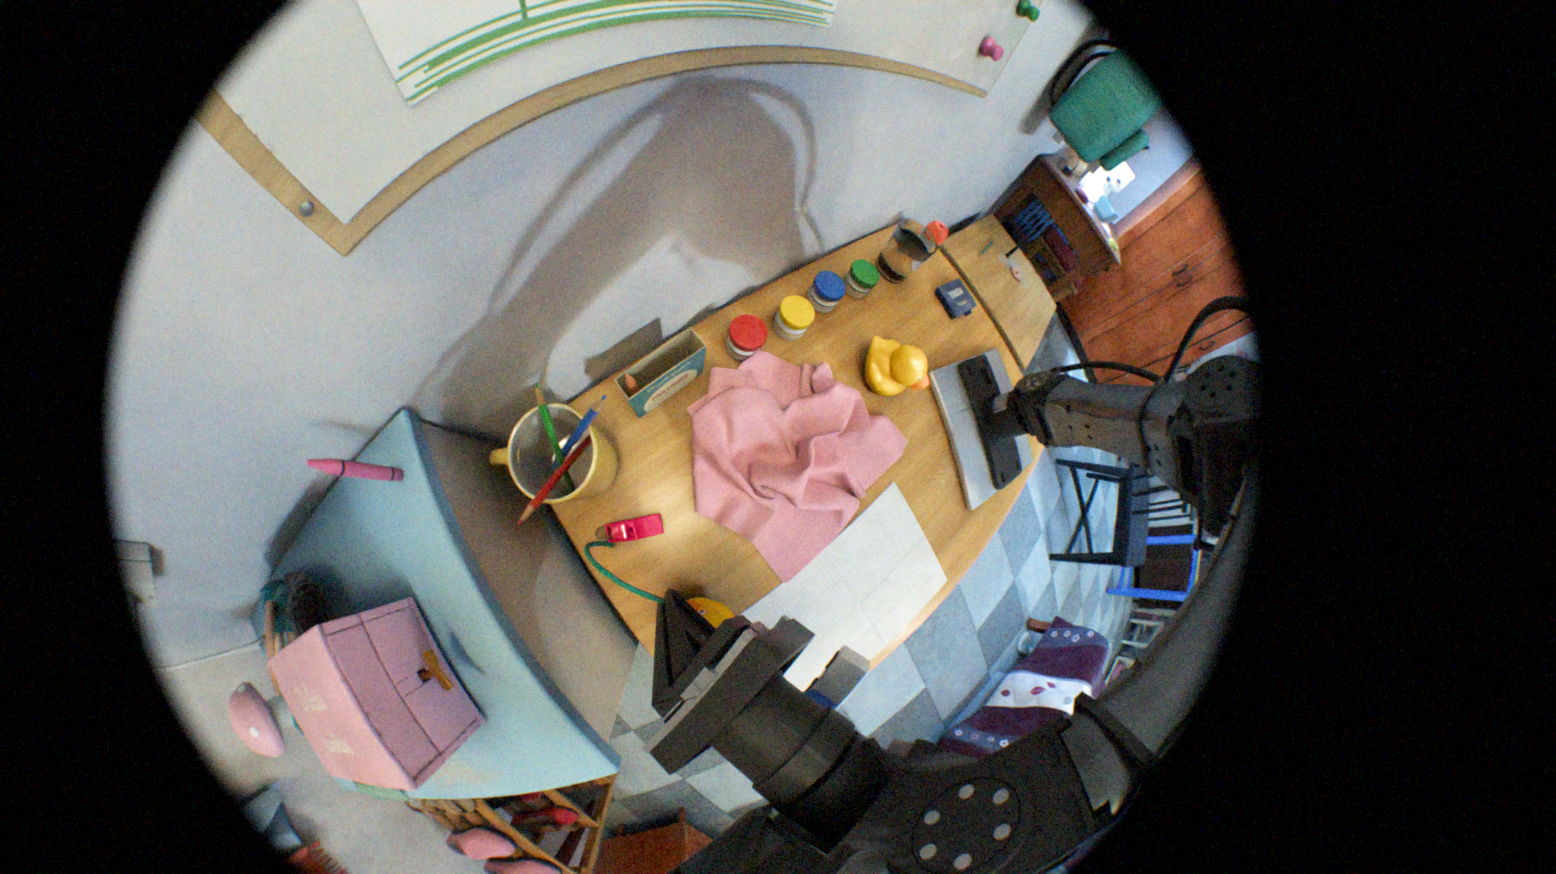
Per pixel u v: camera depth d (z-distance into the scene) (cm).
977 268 58.9
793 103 13.6
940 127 19.6
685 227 21.6
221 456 5.7
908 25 6.1
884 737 72.0
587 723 15.1
